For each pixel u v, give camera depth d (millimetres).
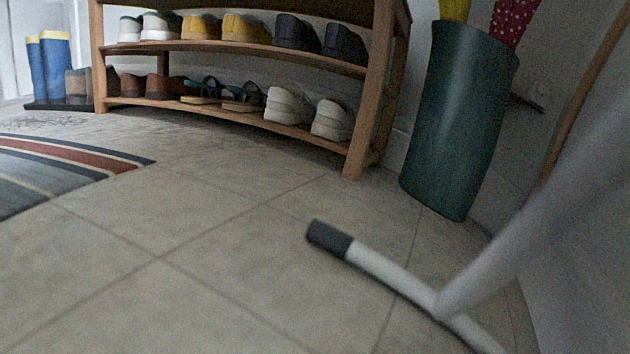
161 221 326
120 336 220
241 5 505
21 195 385
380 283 265
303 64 547
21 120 888
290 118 535
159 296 246
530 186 282
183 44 518
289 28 359
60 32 780
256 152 537
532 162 239
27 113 1017
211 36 521
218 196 375
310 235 291
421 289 227
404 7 199
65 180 411
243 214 342
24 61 1606
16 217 348
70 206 358
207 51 701
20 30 1390
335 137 475
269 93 511
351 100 574
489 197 410
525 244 75
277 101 506
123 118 767
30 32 1454
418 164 424
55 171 442
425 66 340
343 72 451
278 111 521
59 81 946
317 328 224
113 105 852
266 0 409
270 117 540
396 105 453
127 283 257
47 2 1305
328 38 328
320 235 282
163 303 241
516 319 243
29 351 212
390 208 408
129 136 600
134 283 257
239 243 299
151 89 696
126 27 588
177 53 838
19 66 1615
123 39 617
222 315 232
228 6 541
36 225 330
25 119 895
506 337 220
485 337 187
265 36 475
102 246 295
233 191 388
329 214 360
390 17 192
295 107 519
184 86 726
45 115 915
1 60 1520
